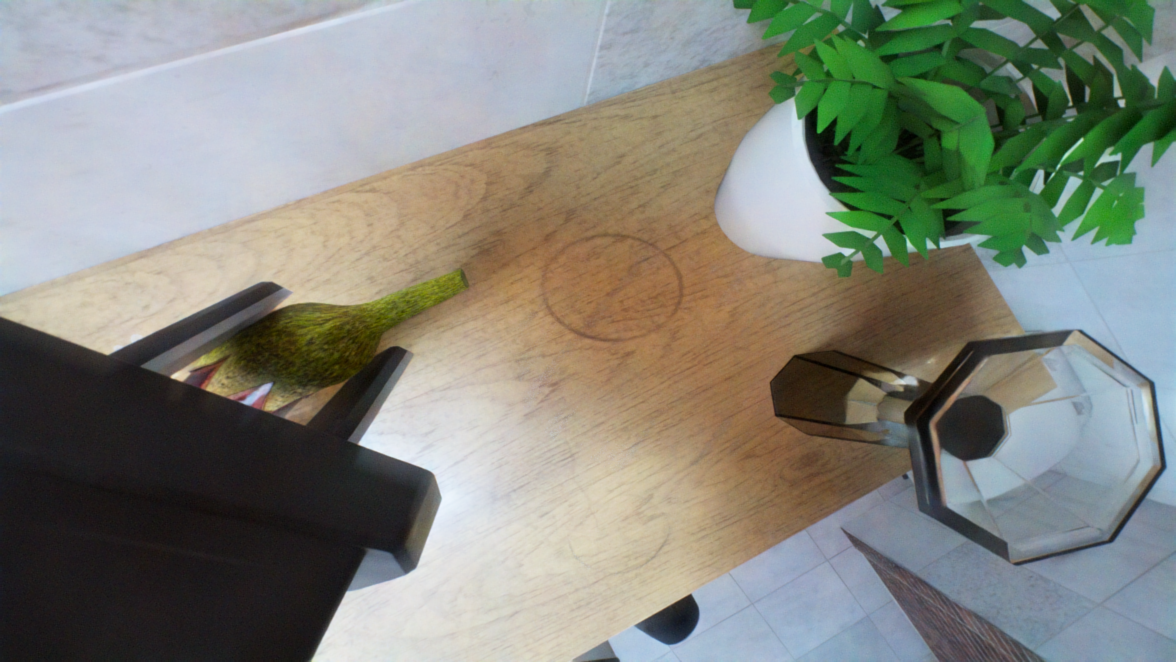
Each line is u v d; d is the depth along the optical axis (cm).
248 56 13.5
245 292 11.7
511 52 18.5
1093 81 15.2
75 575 5.5
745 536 27.8
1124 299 78.2
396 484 9.6
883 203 14.1
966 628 98.5
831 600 128.1
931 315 30.5
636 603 26.5
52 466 6.0
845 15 14.3
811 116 18.2
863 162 15.4
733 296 27.8
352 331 12.5
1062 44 15.3
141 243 21.5
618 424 26.4
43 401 6.3
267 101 15.7
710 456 27.4
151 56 12.3
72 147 14.2
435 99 19.6
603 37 20.2
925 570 103.7
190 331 9.6
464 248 24.8
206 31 12.2
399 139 21.7
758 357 28.1
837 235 14.4
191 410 7.6
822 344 28.9
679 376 27.1
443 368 24.6
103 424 6.6
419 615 24.2
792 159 16.8
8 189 14.9
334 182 23.3
